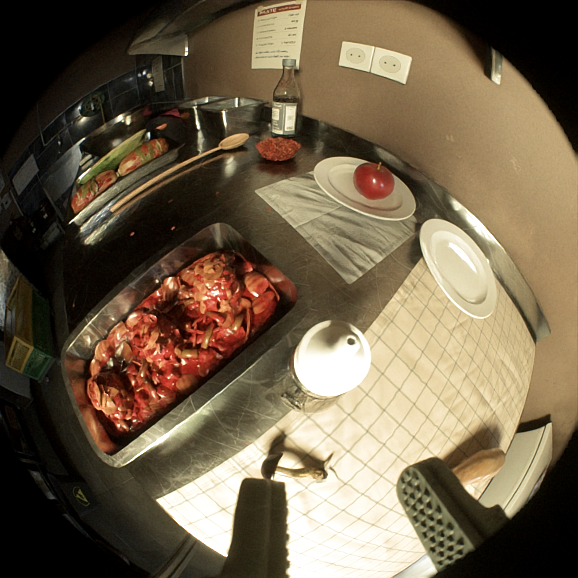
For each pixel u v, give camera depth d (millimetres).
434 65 126
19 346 387
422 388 200
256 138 451
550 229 133
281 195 330
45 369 638
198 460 152
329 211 318
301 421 183
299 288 195
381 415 186
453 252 299
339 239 292
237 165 376
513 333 237
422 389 199
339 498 138
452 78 125
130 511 408
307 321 233
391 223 321
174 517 101
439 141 270
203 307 212
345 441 173
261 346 168
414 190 372
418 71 168
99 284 233
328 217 311
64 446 469
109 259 255
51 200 902
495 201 244
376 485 144
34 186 657
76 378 137
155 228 286
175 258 216
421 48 104
